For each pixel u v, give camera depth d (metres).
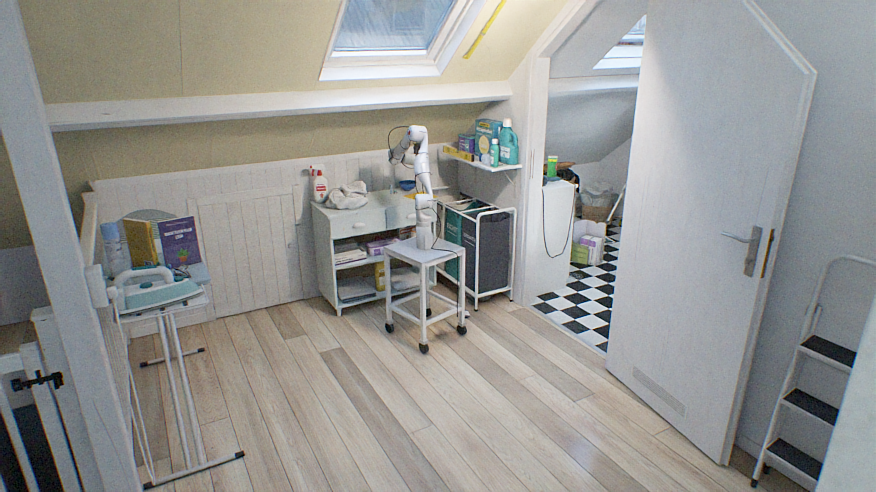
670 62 2.388
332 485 2.343
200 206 3.457
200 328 3.620
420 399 2.895
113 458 1.890
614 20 3.313
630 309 2.864
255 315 3.785
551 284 4.081
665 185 2.512
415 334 3.529
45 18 2.026
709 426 2.449
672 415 2.667
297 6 2.373
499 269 3.845
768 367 2.357
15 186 2.947
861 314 2.005
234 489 2.325
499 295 4.053
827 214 2.045
